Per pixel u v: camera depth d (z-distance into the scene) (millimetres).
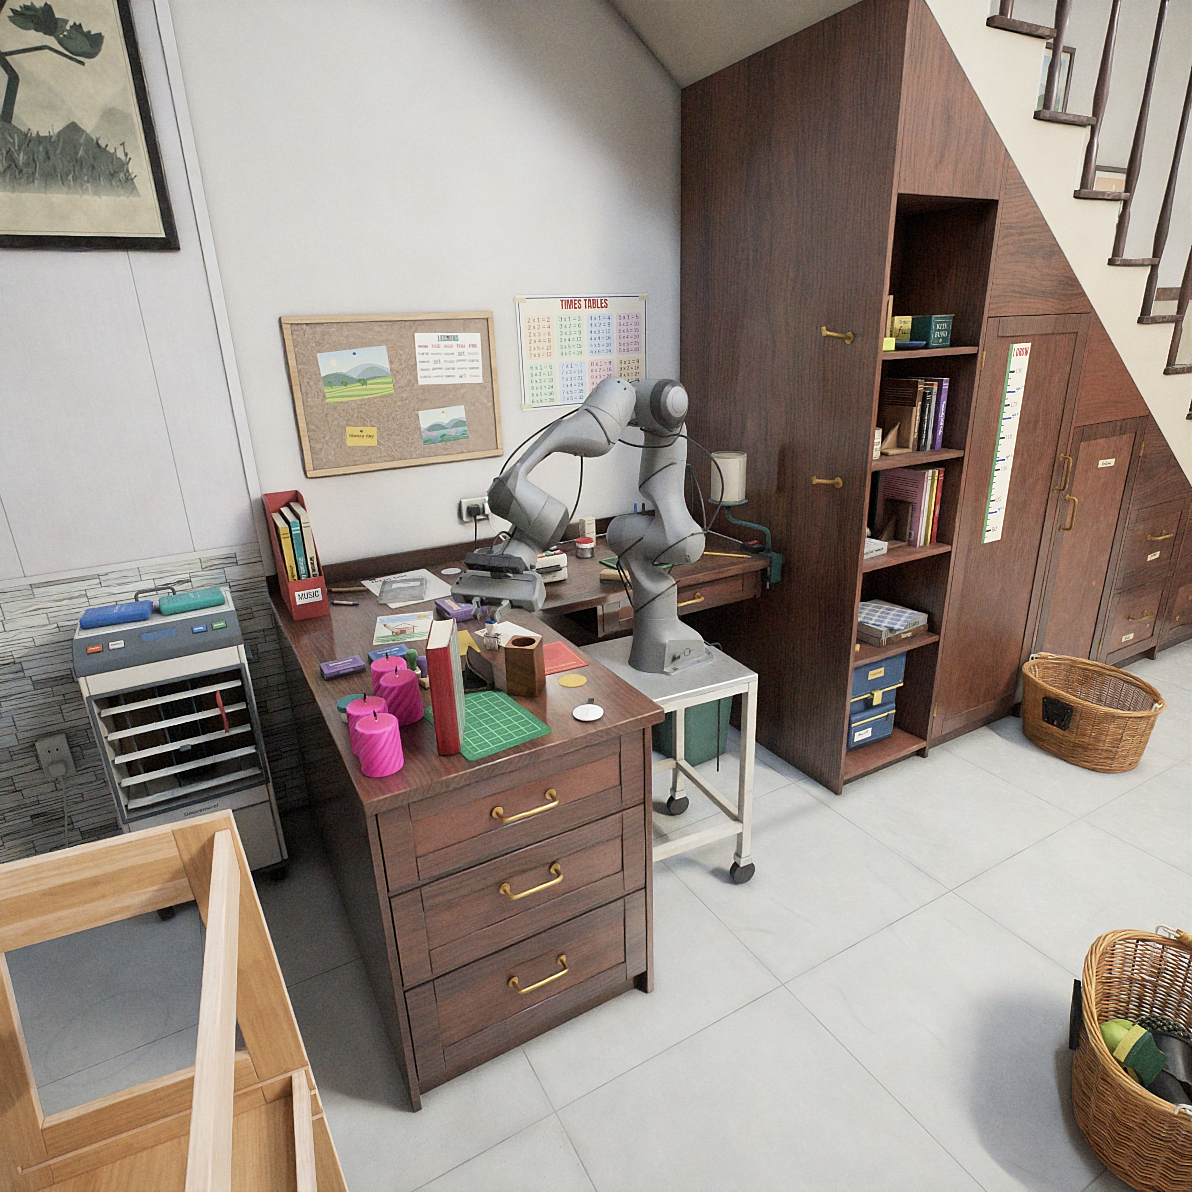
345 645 1852
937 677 2522
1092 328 2394
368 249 2127
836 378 2107
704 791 2168
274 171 1966
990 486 2373
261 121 1922
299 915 2019
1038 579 2654
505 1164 1394
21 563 1931
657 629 1859
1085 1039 1377
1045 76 3200
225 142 1898
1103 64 2140
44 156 1729
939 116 1847
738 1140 1419
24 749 2052
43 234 1767
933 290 2247
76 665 1728
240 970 1021
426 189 2156
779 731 2636
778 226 2186
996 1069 1534
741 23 2067
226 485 2112
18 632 1969
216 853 909
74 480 1936
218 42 1836
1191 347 4401
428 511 2430
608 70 2311
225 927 800
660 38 2280
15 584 1933
